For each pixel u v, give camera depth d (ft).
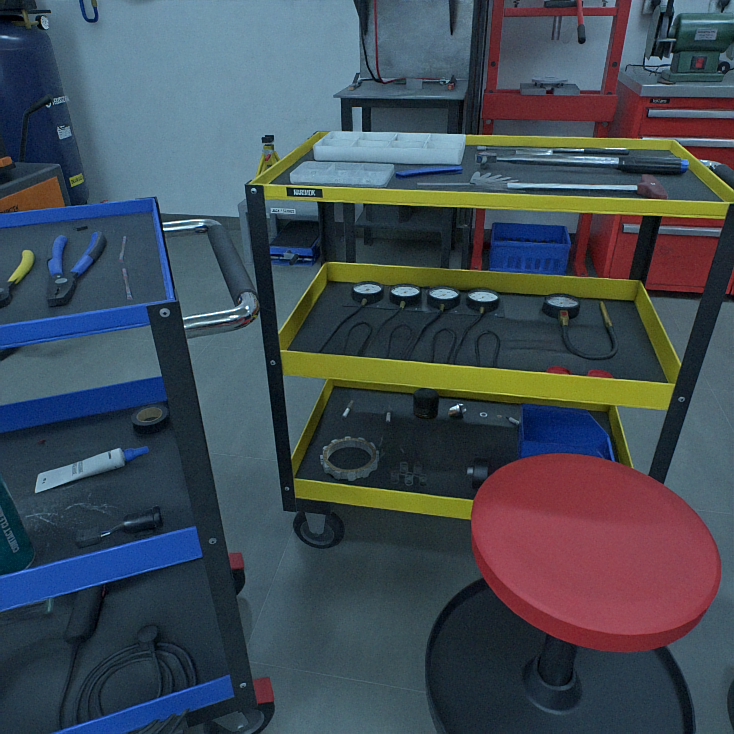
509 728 3.260
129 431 3.321
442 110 9.637
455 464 4.639
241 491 5.359
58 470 3.025
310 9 9.246
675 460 5.643
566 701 3.320
